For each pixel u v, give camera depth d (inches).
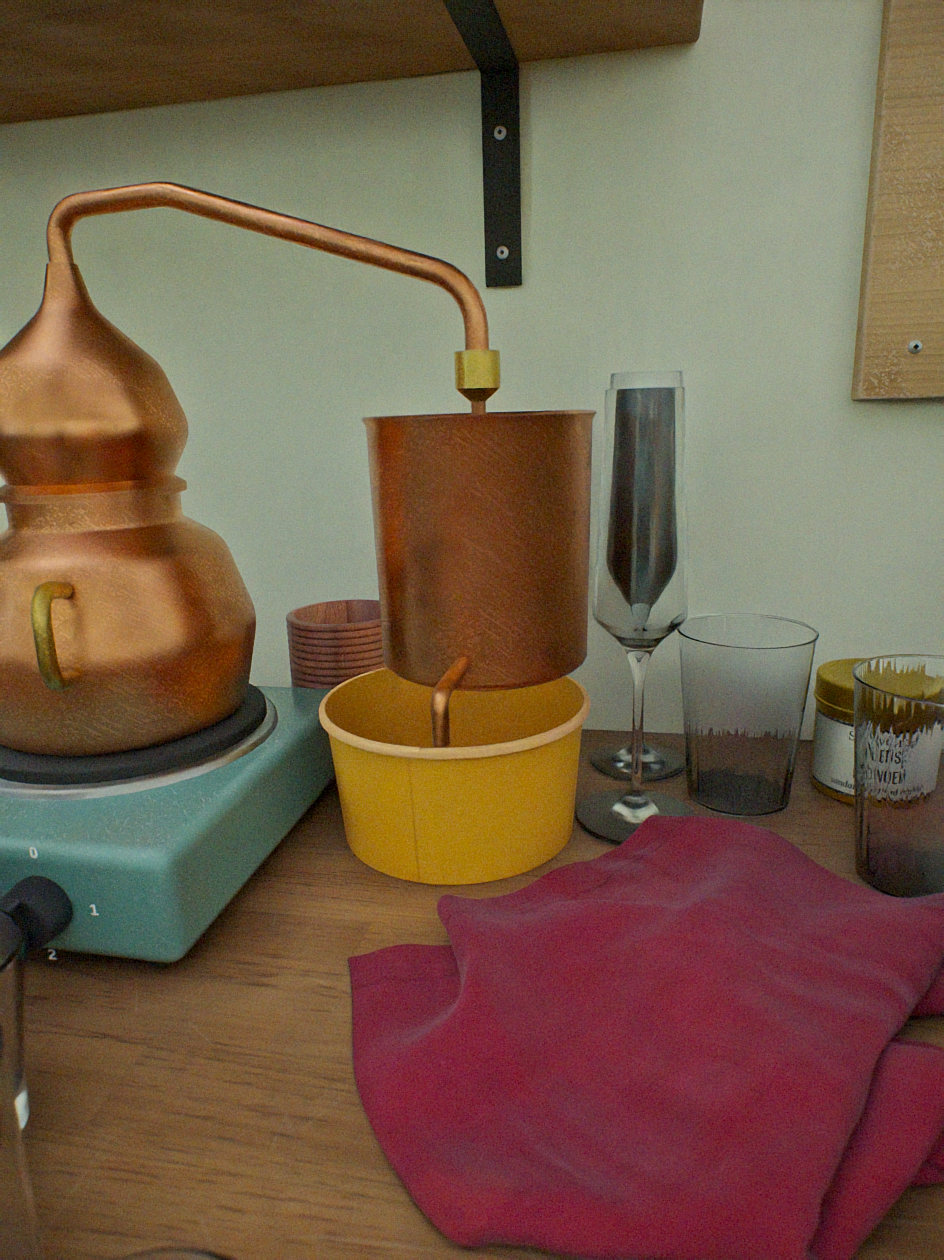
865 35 18.97
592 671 24.14
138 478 16.19
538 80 20.56
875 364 19.89
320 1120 11.26
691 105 20.03
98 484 15.73
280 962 14.52
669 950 12.92
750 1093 10.15
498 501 13.56
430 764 15.81
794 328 20.79
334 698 18.99
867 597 22.06
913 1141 9.76
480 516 13.61
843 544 21.85
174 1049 12.60
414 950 14.42
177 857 13.72
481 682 14.39
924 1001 12.60
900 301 19.45
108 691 15.41
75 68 19.86
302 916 15.82
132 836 14.00
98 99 21.84
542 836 17.08
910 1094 10.19
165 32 18.14
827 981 12.28
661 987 12.38
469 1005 12.16
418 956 14.31
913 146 18.63
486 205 21.28
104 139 23.14
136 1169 10.62
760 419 21.49
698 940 12.97
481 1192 9.64
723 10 19.41
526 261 21.68
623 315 21.53
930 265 19.14
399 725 20.95
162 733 16.27
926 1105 10.00
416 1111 11.19
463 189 21.56
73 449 15.17
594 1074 11.71
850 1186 9.48
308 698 20.44
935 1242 9.39
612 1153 10.22
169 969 14.43
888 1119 10.08
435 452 13.47
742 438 21.70
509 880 16.79
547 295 21.79
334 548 24.82
